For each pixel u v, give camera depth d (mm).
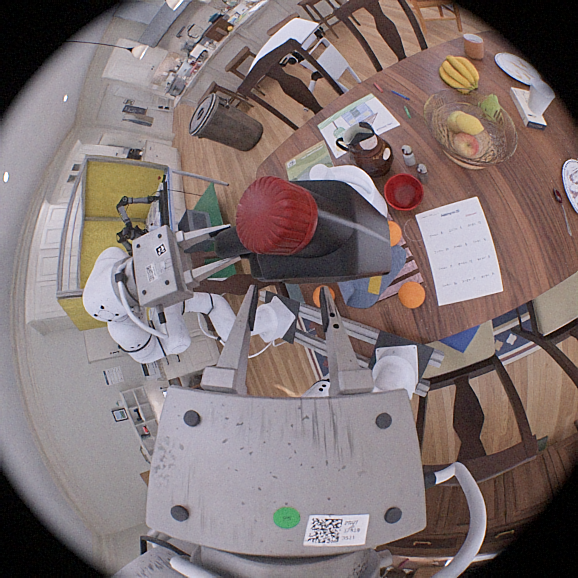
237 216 143
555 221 174
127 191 1606
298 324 1762
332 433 54
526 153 185
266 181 120
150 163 1439
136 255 213
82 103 1311
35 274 1001
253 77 587
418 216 481
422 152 426
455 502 487
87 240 1516
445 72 235
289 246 135
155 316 429
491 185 310
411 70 328
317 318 701
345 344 101
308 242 143
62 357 1362
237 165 2131
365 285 606
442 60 224
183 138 3395
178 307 480
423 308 503
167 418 54
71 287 1379
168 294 212
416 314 518
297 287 1153
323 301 129
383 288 573
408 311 534
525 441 154
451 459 877
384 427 53
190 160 3050
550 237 200
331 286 697
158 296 209
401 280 537
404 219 511
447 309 455
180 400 60
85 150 1790
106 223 1746
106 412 1567
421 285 502
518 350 650
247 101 1946
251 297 129
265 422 57
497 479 400
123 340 267
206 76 1401
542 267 235
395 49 393
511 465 140
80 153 1710
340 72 865
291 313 757
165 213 1471
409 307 486
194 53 1082
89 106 1537
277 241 123
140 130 3101
